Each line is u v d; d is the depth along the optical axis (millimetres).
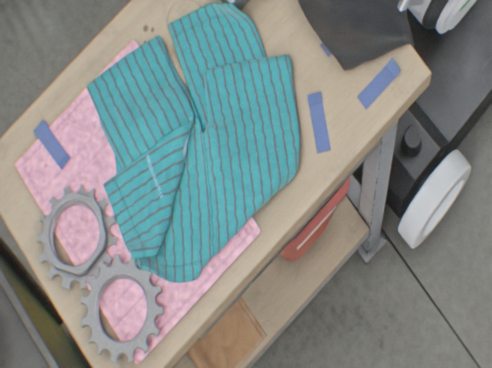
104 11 2725
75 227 1680
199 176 1697
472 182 2634
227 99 1723
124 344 1615
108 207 1688
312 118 1731
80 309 1655
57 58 2694
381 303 2563
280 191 1703
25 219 1686
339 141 1723
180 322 1653
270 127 1709
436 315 2558
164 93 1716
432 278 2578
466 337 2547
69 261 1672
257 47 1753
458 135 2520
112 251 1672
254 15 1771
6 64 2689
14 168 1705
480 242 2600
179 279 1653
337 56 1738
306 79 1746
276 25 1767
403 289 2571
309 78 1747
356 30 1761
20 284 1951
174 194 1679
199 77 1740
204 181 1693
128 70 1731
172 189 1675
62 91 1737
